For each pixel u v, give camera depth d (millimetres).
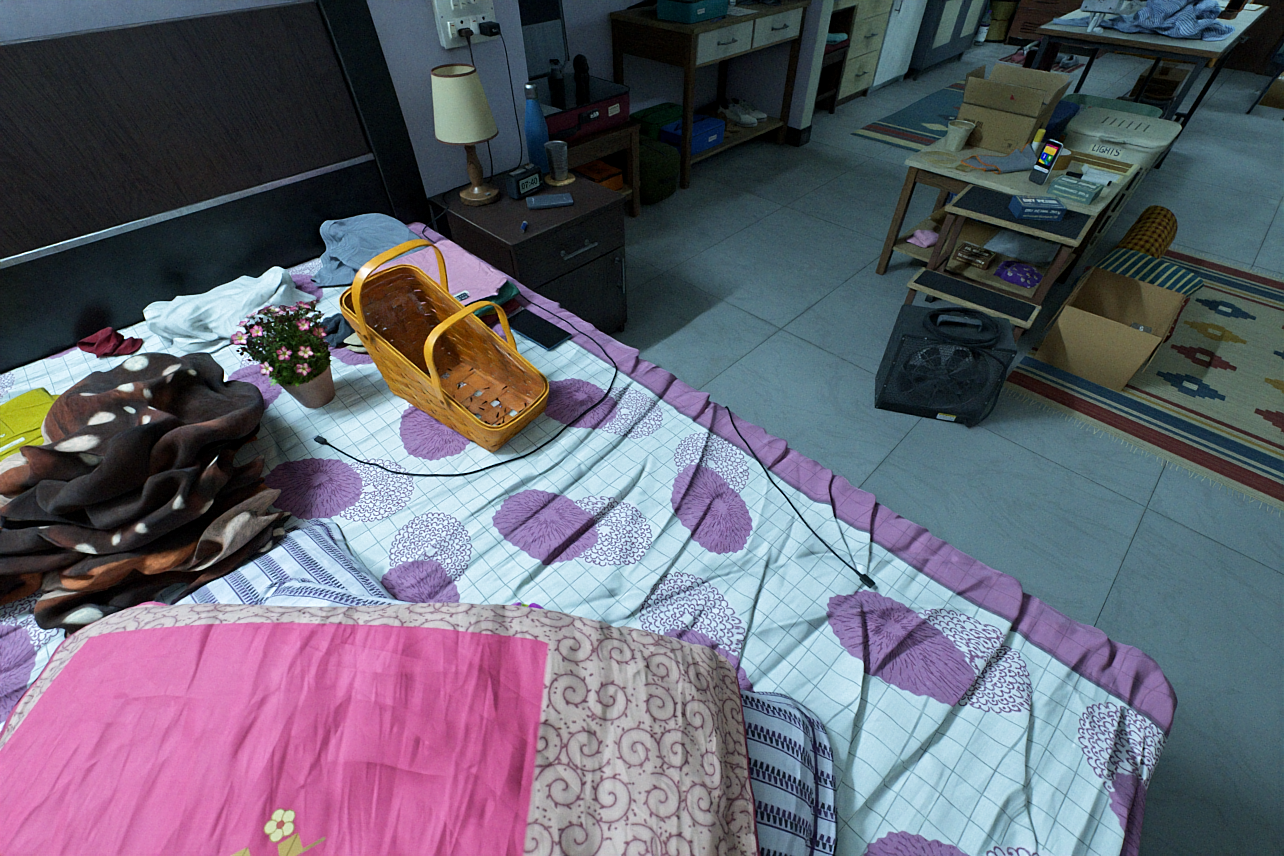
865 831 630
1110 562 1425
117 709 469
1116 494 1576
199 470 817
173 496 784
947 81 4413
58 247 1166
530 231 1588
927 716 704
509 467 1004
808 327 2140
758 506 942
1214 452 1677
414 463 1012
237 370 1200
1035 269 2136
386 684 475
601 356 1225
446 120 1522
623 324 2109
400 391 1104
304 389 1063
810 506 941
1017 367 1964
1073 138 2195
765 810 572
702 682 565
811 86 3243
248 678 475
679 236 2655
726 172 3184
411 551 883
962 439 1727
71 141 1115
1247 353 2005
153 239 1272
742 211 2836
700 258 2510
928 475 1628
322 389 1090
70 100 1091
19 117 1056
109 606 799
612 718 511
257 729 450
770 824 565
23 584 825
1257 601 1349
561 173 1800
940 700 716
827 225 2723
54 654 560
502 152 1874
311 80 1345
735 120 3325
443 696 478
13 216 1104
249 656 488
